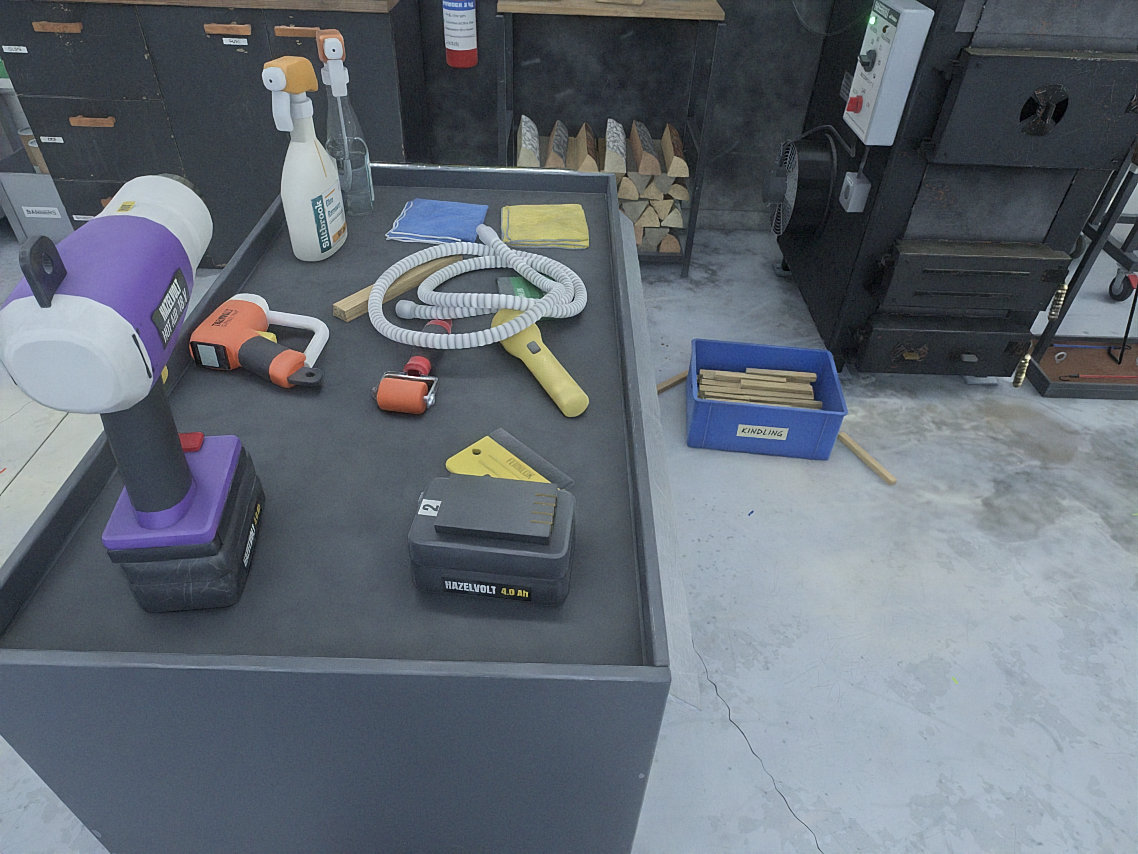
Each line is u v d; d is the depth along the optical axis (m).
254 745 0.567
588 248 1.047
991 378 2.326
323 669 0.501
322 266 0.984
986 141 1.728
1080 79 1.639
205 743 0.566
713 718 1.441
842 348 2.214
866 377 2.327
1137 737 1.438
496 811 0.638
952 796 1.340
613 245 1.015
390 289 0.917
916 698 1.487
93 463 0.649
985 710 1.472
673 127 2.741
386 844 0.688
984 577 1.729
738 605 1.647
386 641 0.552
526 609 0.577
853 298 2.103
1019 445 2.097
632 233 1.180
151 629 0.553
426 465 0.698
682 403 2.196
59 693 0.521
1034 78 1.639
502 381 0.802
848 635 1.596
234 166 2.454
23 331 0.394
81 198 2.531
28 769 1.326
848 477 1.975
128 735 0.559
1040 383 2.284
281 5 2.128
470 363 0.826
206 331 0.780
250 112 2.341
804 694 1.486
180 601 0.556
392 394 0.736
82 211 2.562
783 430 1.967
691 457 2.016
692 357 2.082
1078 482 1.988
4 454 1.941
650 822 1.290
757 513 1.863
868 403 2.225
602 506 0.664
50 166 2.461
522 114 2.820
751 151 2.901
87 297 0.404
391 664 0.505
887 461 2.028
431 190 1.184
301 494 0.664
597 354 0.847
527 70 2.719
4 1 2.148
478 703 0.523
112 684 0.512
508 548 0.547
